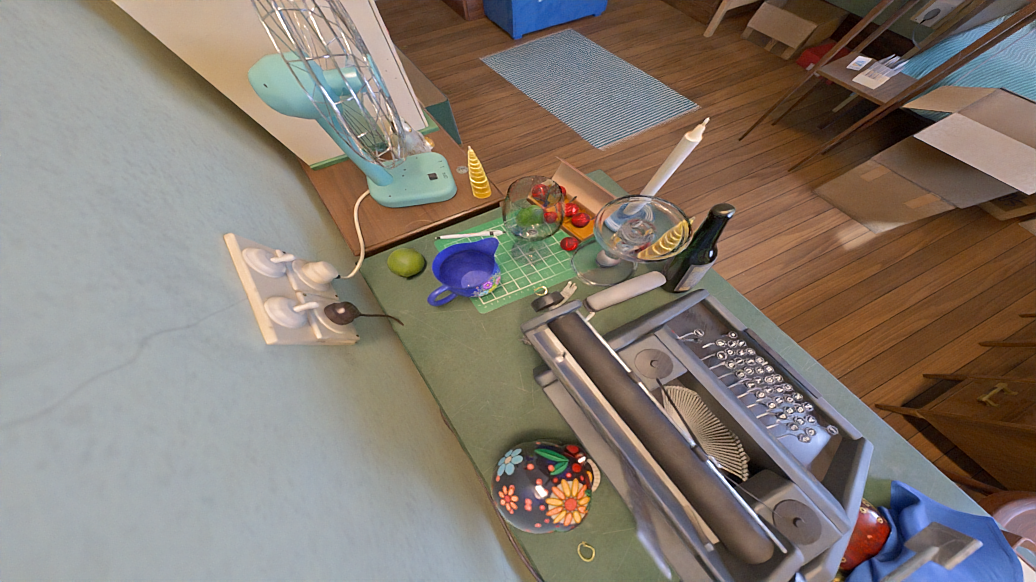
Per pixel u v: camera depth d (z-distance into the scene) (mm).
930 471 419
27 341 141
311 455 235
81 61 303
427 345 497
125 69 363
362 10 456
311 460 232
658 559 136
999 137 961
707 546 228
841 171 1566
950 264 1345
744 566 243
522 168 1597
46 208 185
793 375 425
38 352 142
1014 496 654
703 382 353
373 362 425
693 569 281
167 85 430
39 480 119
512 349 493
